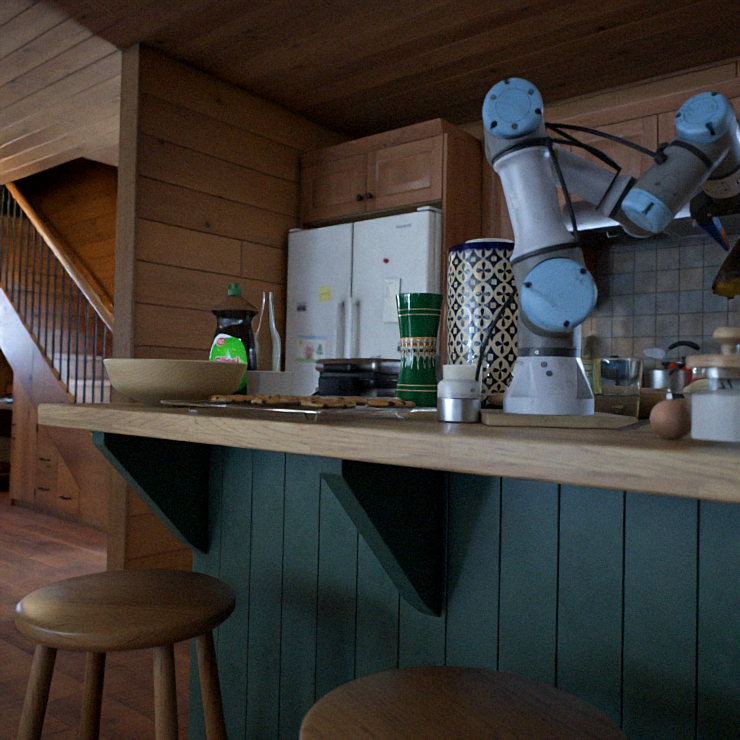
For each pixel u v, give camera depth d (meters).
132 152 3.112
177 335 3.279
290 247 3.759
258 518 1.454
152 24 2.952
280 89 3.580
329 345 3.560
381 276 3.363
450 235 3.305
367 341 3.405
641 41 3.003
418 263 3.229
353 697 0.777
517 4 2.734
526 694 0.795
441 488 1.168
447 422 1.003
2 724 1.984
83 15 2.891
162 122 3.212
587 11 2.773
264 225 3.690
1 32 3.050
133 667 2.395
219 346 1.588
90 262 6.518
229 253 3.510
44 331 5.397
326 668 1.324
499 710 0.755
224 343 1.585
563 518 1.040
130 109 3.132
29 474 5.136
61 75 3.472
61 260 4.923
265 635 1.431
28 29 3.018
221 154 3.471
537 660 1.059
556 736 0.701
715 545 0.909
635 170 3.049
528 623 1.070
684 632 0.930
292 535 1.391
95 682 1.226
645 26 2.878
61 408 1.300
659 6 2.726
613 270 3.429
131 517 3.100
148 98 3.155
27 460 5.162
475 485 1.135
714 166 0.866
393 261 3.320
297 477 1.387
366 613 1.268
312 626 1.350
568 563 1.033
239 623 1.481
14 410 5.316
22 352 5.263
